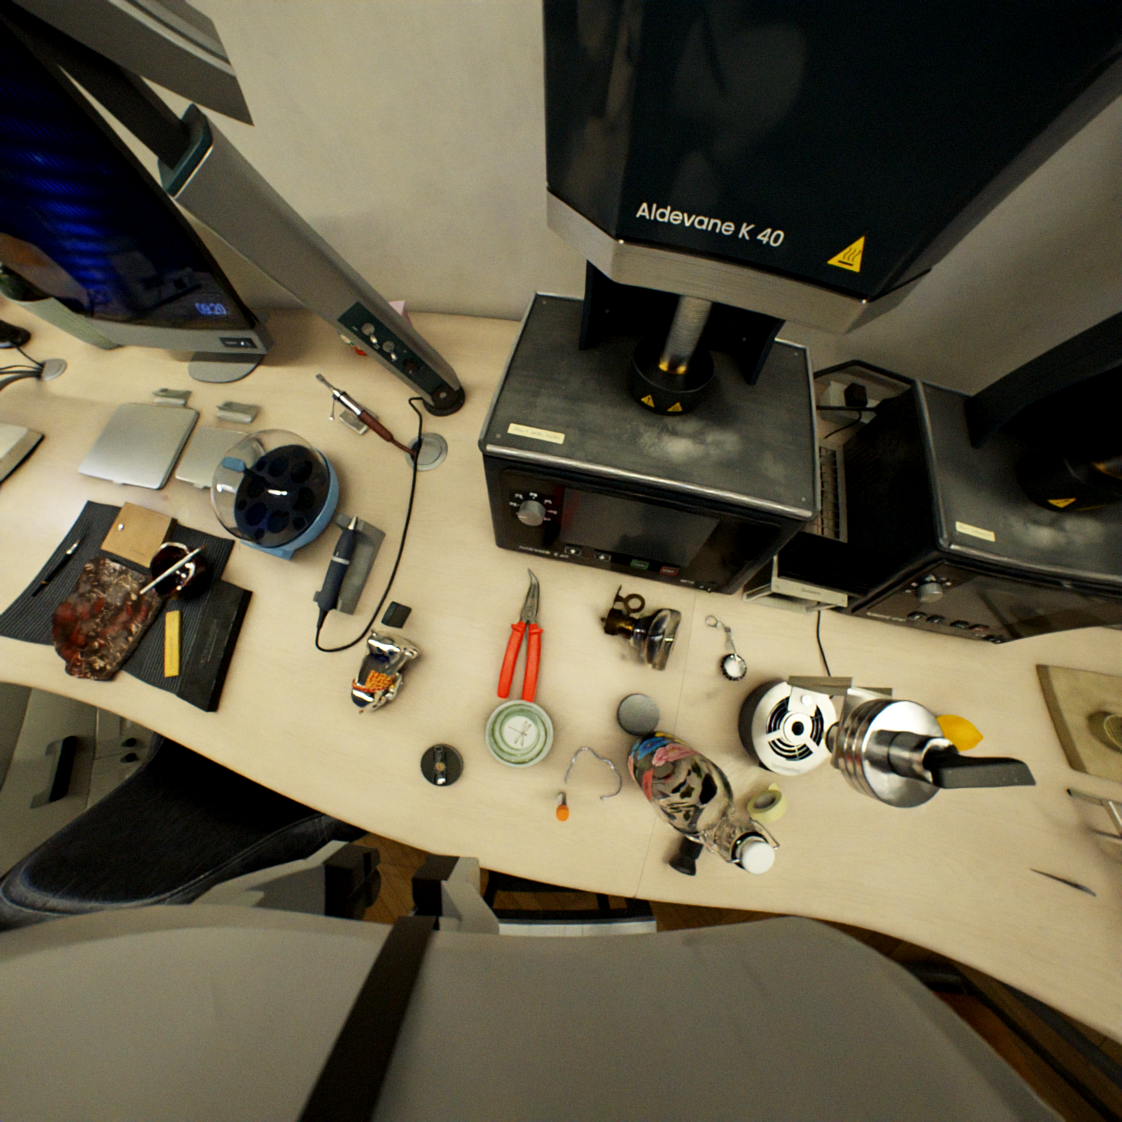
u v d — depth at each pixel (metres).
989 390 0.388
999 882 0.437
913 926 0.423
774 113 0.110
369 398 0.700
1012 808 0.463
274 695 0.542
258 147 0.469
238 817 0.491
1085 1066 1.050
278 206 0.295
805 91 0.104
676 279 0.187
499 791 0.503
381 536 0.604
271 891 0.068
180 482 0.661
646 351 0.390
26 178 0.429
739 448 0.402
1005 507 0.377
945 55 0.097
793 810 0.480
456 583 0.592
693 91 0.109
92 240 0.474
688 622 0.568
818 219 0.136
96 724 0.916
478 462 0.653
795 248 0.151
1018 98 0.102
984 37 0.096
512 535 0.538
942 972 1.068
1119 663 0.523
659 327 0.430
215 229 0.282
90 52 0.216
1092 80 0.106
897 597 0.467
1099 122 0.331
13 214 0.477
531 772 0.510
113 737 0.940
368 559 0.591
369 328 0.456
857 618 0.561
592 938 0.051
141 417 0.702
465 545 0.610
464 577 0.595
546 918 0.479
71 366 0.776
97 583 0.576
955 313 0.477
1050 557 0.357
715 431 0.408
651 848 0.474
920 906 0.430
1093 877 0.442
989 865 0.443
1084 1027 1.069
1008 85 0.101
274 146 0.464
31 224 0.482
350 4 0.343
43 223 0.474
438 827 0.487
